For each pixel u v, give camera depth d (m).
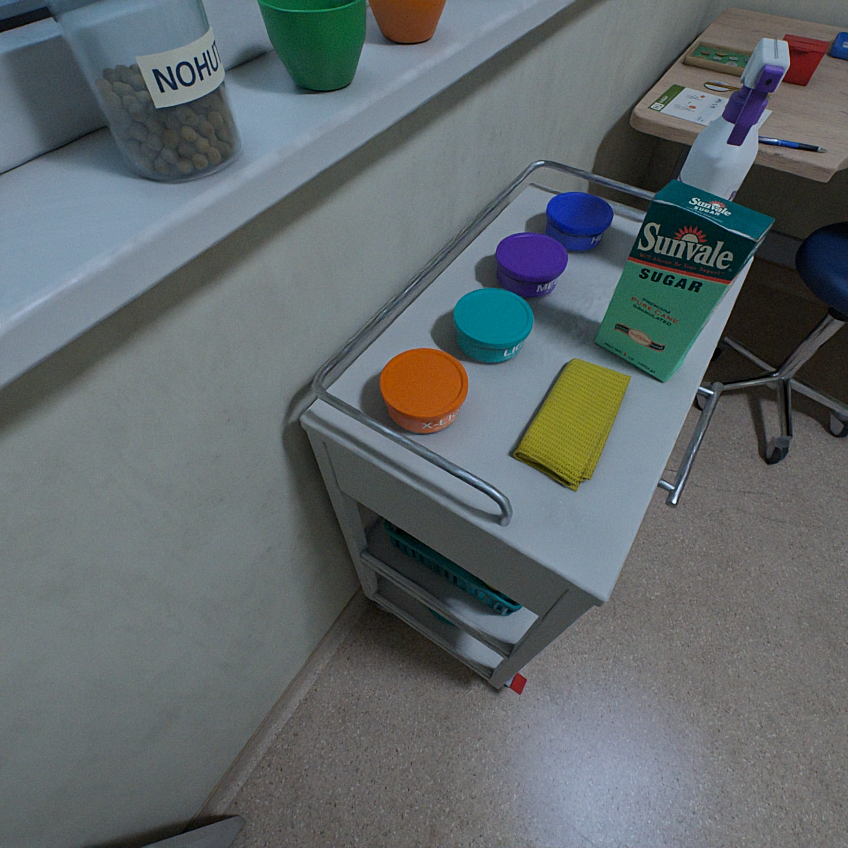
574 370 0.511
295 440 0.570
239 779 0.962
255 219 0.371
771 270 1.798
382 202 0.499
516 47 0.585
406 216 0.550
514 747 0.999
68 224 0.256
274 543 0.645
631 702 1.046
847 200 1.538
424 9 0.375
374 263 0.539
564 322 0.572
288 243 0.412
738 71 1.089
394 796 0.952
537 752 0.994
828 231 1.152
